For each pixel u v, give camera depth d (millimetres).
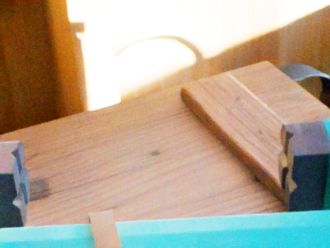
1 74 700
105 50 624
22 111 731
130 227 145
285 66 648
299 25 786
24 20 677
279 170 193
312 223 139
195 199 405
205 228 142
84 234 144
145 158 440
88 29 608
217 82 478
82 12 597
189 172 424
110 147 452
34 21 681
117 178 427
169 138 453
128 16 711
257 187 407
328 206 179
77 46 613
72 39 609
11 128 737
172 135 456
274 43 789
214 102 459
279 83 490
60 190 424
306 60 817
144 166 433
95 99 649
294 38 794
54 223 401
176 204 403
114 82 646
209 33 753
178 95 492
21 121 737
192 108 470
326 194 178
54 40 664
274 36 783
